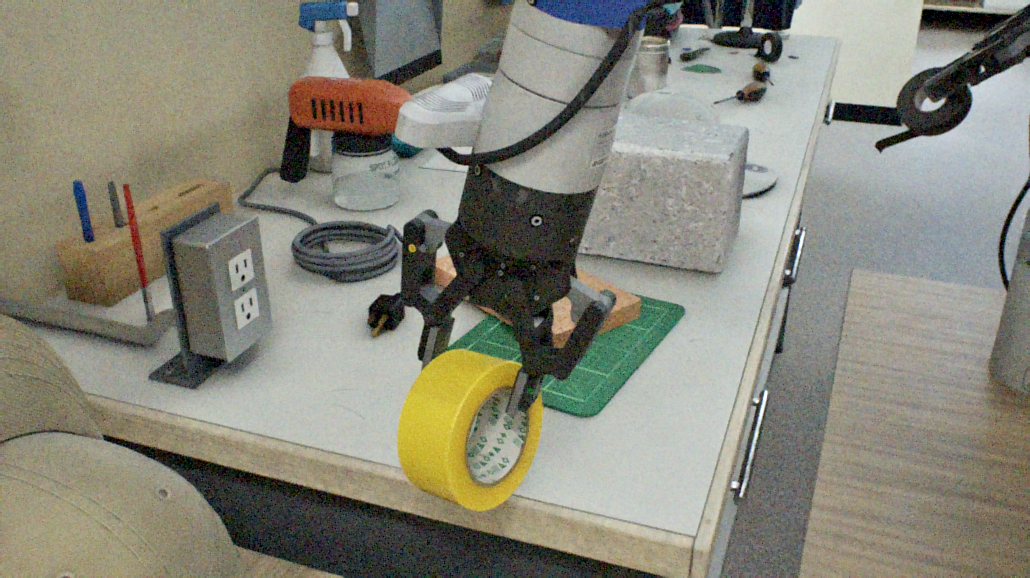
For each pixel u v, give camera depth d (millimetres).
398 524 806
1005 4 6953
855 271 1310
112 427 827
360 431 783
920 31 7221
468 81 550
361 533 828
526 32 463
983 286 3084
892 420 974
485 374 578
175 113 1216
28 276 1028
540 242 512
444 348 615
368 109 1187
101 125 1097
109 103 1103
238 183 1368
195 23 1225
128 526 427
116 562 414
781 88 1852
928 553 791
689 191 1028
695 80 1913
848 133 4693
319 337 931
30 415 481
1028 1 6895
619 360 881
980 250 3355
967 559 784
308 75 1338
